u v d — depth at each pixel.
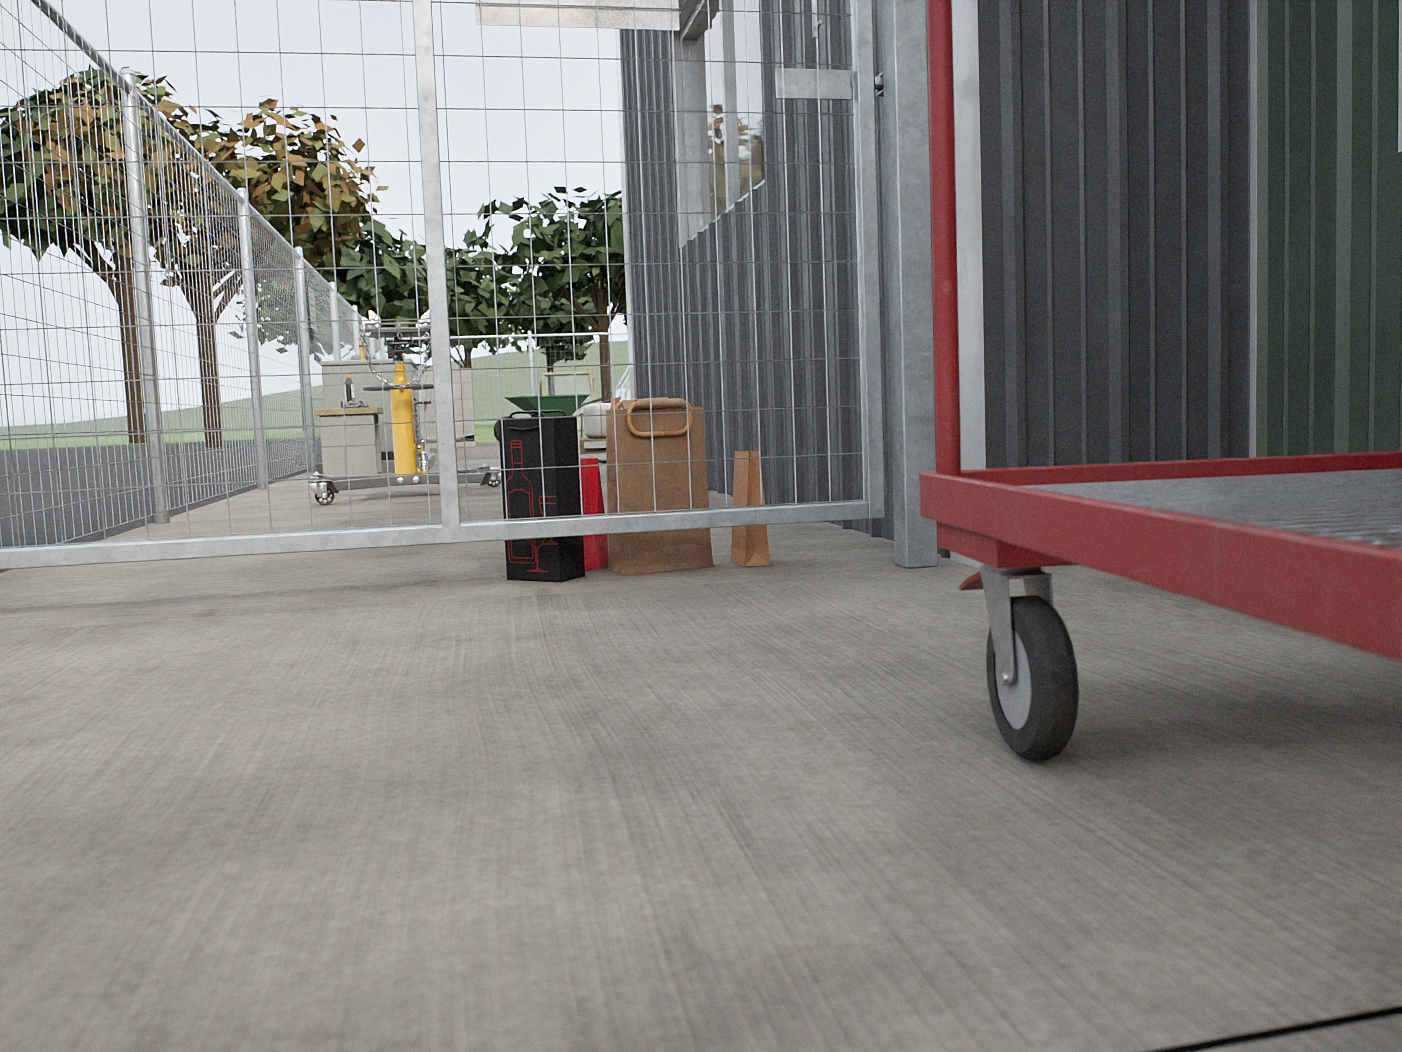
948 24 1.135
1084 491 1.101
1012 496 0.942
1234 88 2.320
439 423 2.227
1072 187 2.267
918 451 2.351
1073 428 2.312
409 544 2.235
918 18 2.271
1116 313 2.296
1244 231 2.353
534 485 2.365
